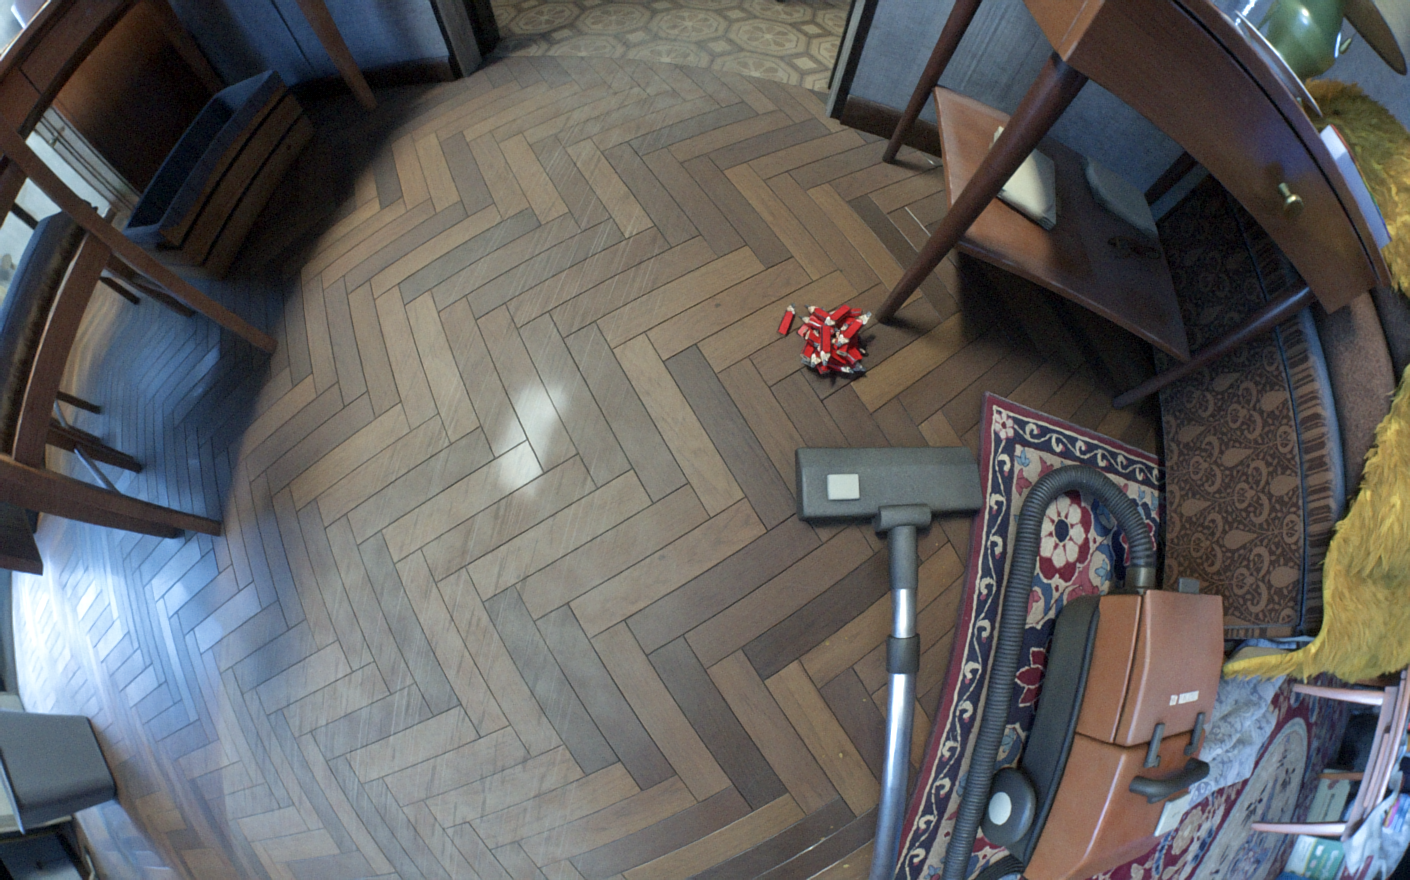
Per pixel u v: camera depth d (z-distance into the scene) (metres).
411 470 0.566
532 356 0.616
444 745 0.460
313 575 0.510
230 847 0.309
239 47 0.576
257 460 0.550
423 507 0.551
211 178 0.520
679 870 0.425
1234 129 0.149
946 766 0.467
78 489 0.223
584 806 0.450
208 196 0.540
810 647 0.523
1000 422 0.608
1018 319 0.672
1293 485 0.267
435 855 0.401
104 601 0.408
